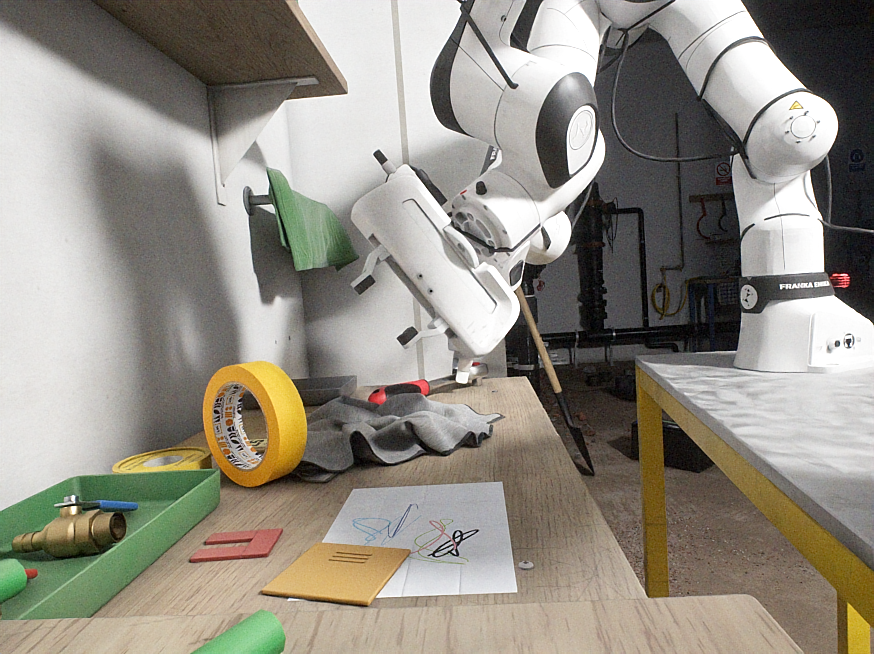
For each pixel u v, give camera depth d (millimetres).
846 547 364
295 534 416
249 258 1042
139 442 672
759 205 905
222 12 682
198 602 331
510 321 610
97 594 324
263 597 331
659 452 1109
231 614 164
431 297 590
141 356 688
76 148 596
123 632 159
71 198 584
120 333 650
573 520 406
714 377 856
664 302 6308
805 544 420
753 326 894
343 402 711
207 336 860
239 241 1002
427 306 618
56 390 546
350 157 1316
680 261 6266
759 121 806
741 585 1750
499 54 583
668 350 6344
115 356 639
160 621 163
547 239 837
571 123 556
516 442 612
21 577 180
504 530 398
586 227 5856
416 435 602
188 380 795
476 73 584
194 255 836
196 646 150
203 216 872
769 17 5702
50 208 554
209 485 462
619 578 325
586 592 313
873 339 882
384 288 1333
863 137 6064
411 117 1301
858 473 437
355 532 412
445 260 601
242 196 1028
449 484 497
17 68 523
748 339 902
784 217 856
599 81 6173
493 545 376
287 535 415
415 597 320
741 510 2285
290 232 1009
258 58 822
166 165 774
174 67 812
